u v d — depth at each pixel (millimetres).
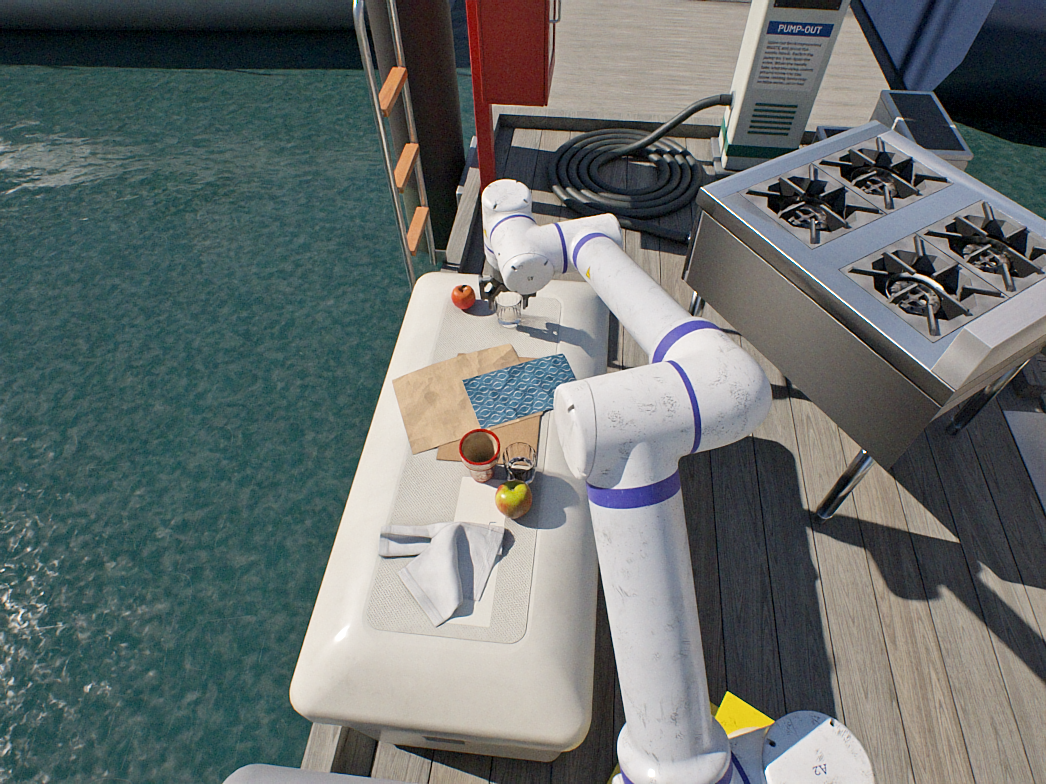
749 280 1714
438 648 1111
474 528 1211
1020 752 1549
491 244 1268
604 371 1575
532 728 1078
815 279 1510
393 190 1917
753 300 1733
